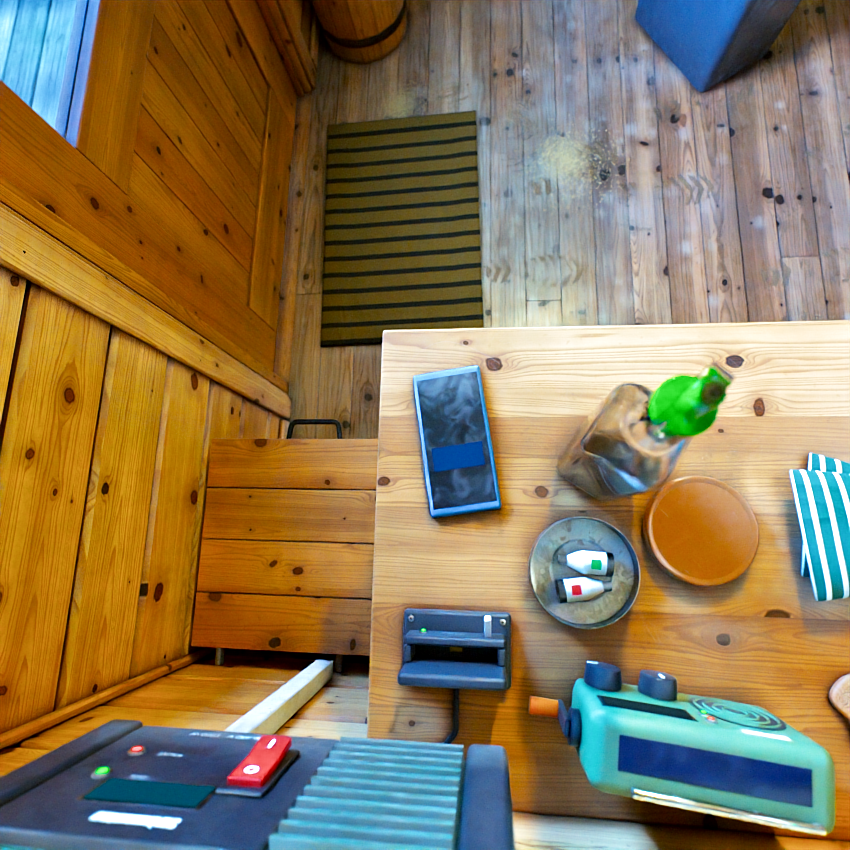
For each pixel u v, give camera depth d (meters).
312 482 0.945
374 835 0.269
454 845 0.275
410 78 1.590
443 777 0.328
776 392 0.517
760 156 1.412
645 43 1.520
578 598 0.479
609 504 0.515
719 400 0.250
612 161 1.459
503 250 1.444
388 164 1.533
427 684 0.432
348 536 0.918
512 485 0.529
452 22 1.612
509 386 0.549
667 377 0.532
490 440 0.532
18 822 0.277
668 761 0.374
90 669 0.720
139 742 0.379
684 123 1.457
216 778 0.329
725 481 0.507
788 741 0.376
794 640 0.473
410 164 1.524
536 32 1.570
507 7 1.600
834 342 0.520
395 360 0.570
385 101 1.584
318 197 1.545
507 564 0.515
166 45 0.976
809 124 1.414
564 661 0.492
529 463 0.532
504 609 0.507
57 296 0.666
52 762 0.342
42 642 0.643
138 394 0.819
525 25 1.579
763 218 1.378
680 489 0.496
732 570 0.477
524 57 1.558
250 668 0.925
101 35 0.802
